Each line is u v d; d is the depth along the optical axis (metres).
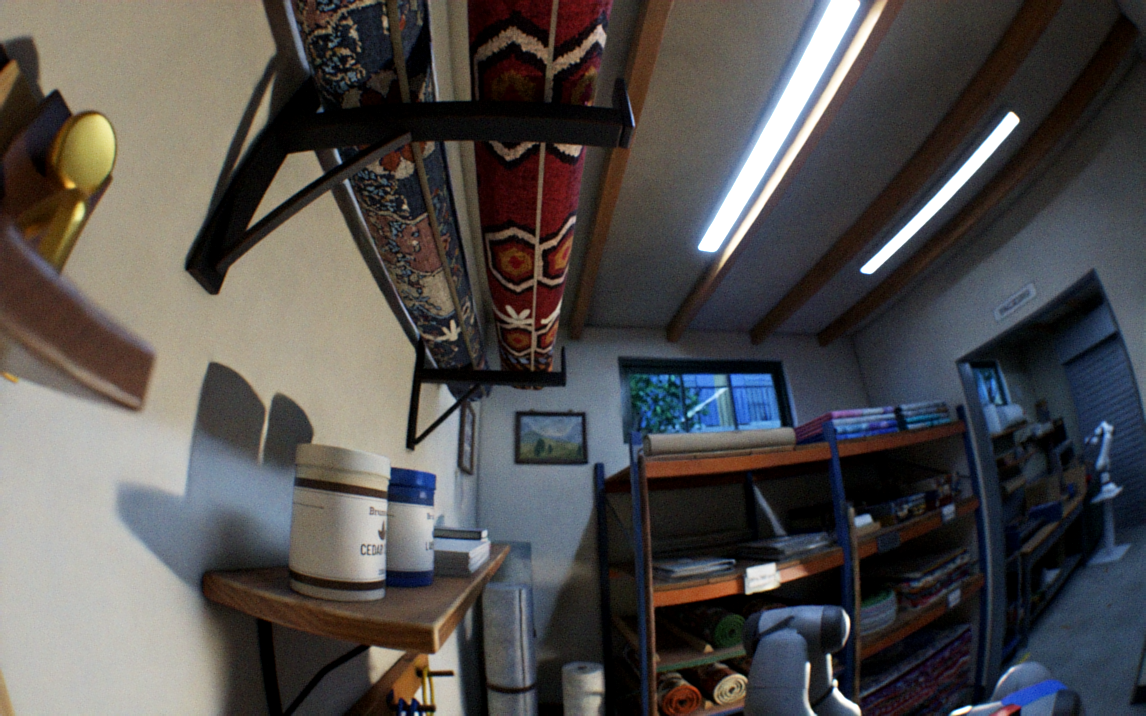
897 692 0.987
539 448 2.120
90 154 0.055
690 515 2.069
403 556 0.349
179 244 0.195
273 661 0.237
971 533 1.454
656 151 1.303
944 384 1.860
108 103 0.088
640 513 1.232
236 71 0.208
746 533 1.719
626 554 1.936
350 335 0.554
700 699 1.021
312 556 0.240
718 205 1.517
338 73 0.271
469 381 0.930
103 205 0.111
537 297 0.660
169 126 0.154
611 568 1.782
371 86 0.297
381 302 0.684
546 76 0.313
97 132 0.055
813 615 0.557
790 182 1.287
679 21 0.856
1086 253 0.846
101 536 0.097
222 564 0.219
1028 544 1.435
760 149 1.216
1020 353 3.255
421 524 0.380
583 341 2.443
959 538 1.533
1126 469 1.365
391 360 0.750
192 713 0.103
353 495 0.278
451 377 0.924
